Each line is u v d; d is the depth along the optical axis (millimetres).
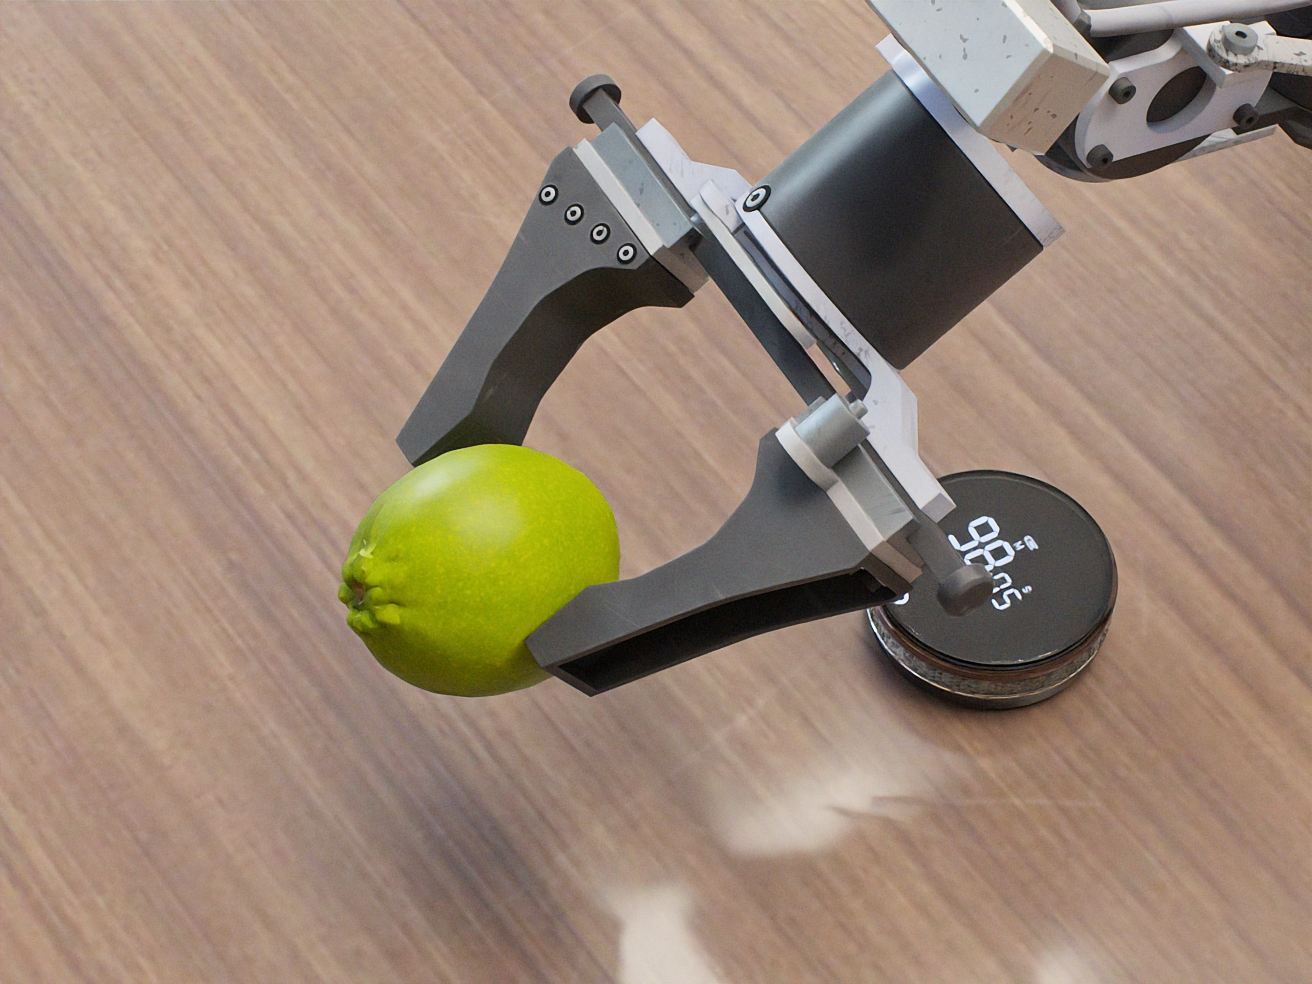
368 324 940
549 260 763
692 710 857
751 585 707
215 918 817
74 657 867
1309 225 965
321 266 954
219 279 951
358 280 951
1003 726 854
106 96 998
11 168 979
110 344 936
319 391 925
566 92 999
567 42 1012
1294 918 817
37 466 908
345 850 830
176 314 943
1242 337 938
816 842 832
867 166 712
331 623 874
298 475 906
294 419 918
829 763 847
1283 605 878
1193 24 682
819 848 831
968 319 942
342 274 952
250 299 946
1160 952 811
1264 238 962
